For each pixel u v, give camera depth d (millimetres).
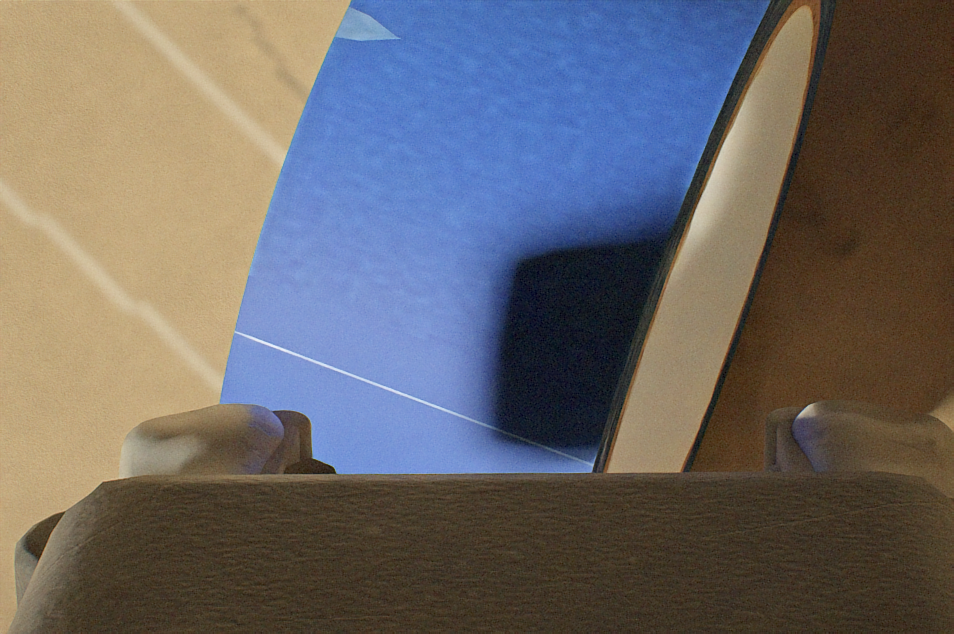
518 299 221
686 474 93
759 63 235
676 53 225
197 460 187
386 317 224
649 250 219
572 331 220
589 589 84
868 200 301
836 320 297
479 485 92
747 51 226
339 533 88
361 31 227
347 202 224
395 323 224
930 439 189
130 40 315
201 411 195
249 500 91
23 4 318
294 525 89
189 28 315
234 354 229
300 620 82
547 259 221
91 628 82
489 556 86
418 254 223
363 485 92
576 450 222
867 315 297
